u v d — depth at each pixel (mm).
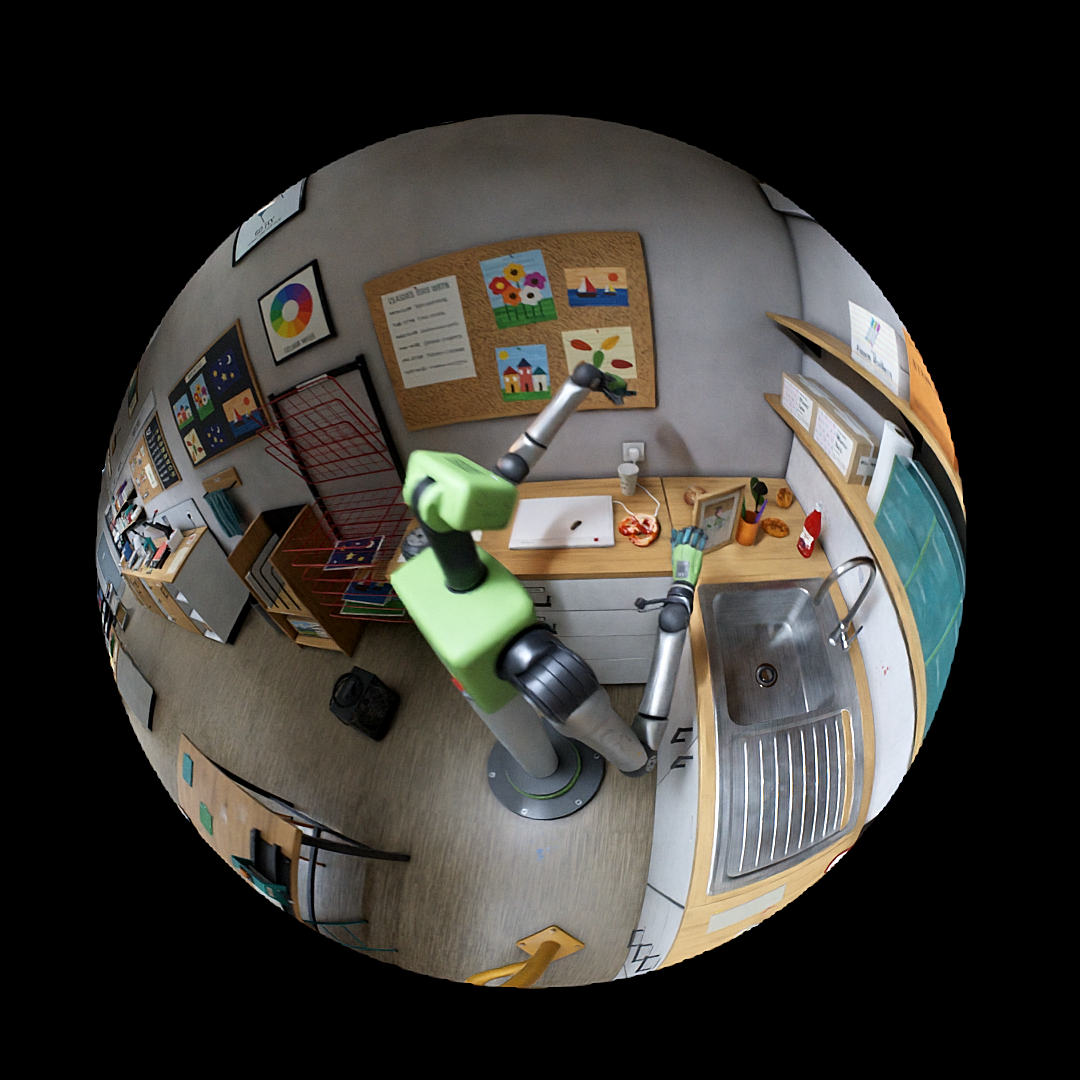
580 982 454
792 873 355
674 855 719
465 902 1048
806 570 1024
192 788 623
